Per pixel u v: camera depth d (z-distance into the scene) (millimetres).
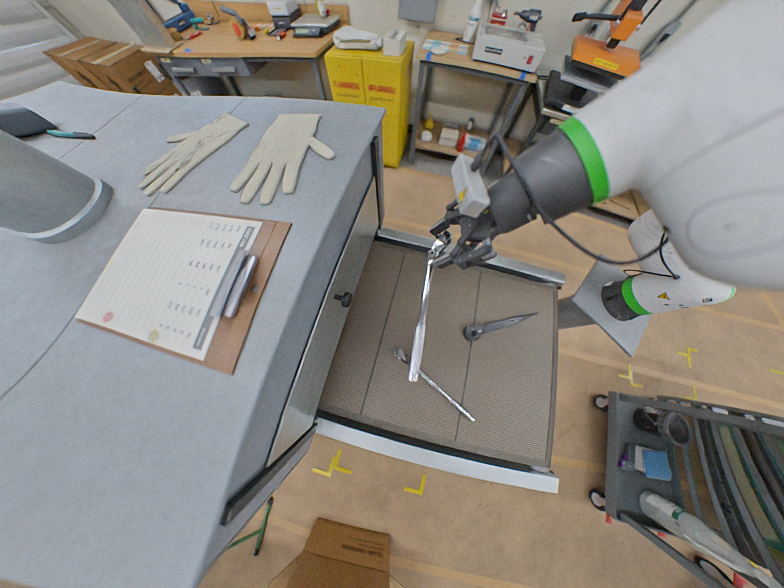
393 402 537
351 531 1025
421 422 522
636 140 131
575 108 1054
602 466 1160
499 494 1126
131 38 1676
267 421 254
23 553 155
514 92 1501
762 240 92
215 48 1215
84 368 207
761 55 92
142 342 217
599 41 905
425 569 993
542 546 1023
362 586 729
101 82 1639
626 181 154
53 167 241
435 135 1855
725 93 98
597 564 986
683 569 982
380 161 470
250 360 217
